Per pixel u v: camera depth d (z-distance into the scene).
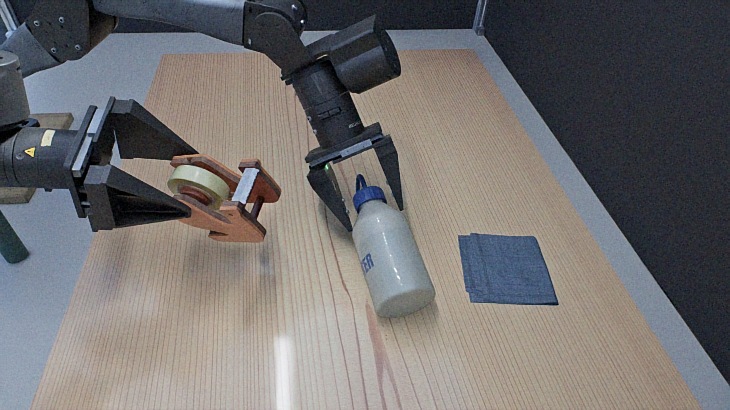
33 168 0.463
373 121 0.882
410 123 0.882
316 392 0.508
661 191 0.623
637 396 0.520
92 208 0.459
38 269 0.610
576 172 0.802
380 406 0.500
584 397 0.517
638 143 0.661
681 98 0.583
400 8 1.145
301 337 0.554
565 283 0.628
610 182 0.726
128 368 0.518
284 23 0.512
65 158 0.467
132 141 0.539
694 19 0.557
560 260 0.657
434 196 0.740
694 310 0.581
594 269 0.648
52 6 0.525
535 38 0.929
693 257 0.578
